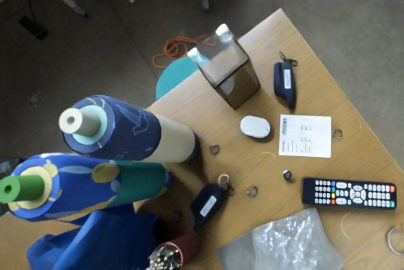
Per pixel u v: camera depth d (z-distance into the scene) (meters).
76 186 0.145
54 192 0.136
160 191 0.244
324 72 0.281
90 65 1.103
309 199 0.239
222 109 0.276
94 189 0.159
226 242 0.253
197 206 0.242
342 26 1.120
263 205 0.259
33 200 0.137
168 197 0.261
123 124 0.147
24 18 1.077
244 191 0.261
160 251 0.194
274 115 0.274
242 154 0.267
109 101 0.145
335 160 0.265
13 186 0.125
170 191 0.262
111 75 1.094
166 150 0.200
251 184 0.262
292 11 1.135
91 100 0.144
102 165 0.170
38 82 1.093
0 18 1.145
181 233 0.255
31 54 1.114
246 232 0.254
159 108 0.277
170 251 0.198
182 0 1.150
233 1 1.146
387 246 0.251
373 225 0.254
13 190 0.125
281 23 0.292
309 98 0.277
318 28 1.120
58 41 1.123
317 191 0.240
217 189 0.248
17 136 1.055
